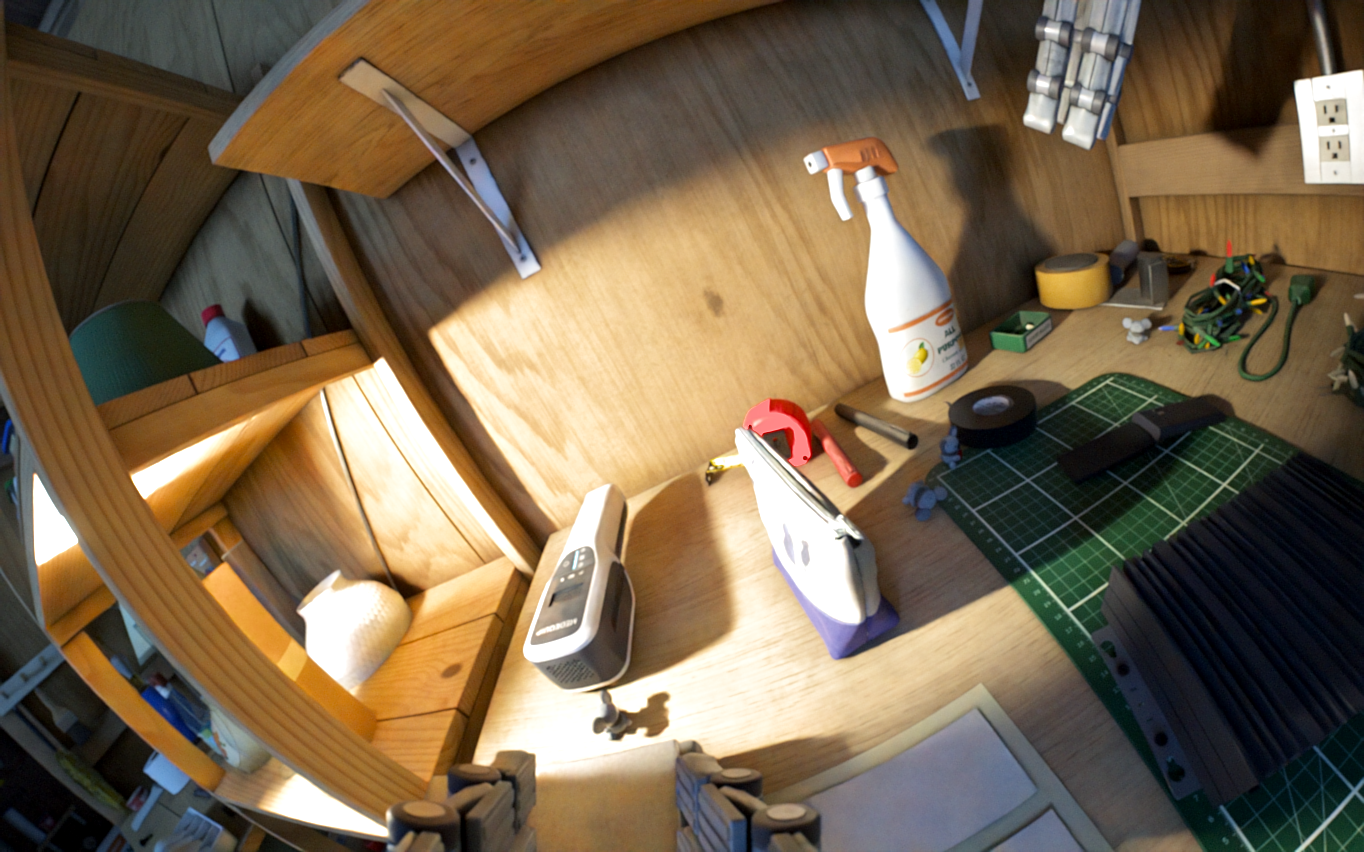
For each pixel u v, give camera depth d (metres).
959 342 0.378
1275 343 0.140
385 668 0.387
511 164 0.365
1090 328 0.329
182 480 0.248
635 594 0.340
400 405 0.401
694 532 0.385
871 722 0.162
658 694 0.235
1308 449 0.084
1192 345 0.204
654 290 0.431
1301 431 0.093
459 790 0.070
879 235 0.348
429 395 0.441
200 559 0.503
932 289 0.352
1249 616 0.061
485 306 0.419
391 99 0.207
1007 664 0.148
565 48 0.278
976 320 0.470
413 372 0.425
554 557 0.465
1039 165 0.391
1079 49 0.129
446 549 0.528
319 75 0.145
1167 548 0.105
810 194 0.404
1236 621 0.063
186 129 0.174
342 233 0.356
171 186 0.210
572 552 0.332
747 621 0.260
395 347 0.406
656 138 0.371
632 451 0.497
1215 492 0.124
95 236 0.148
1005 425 0.260
